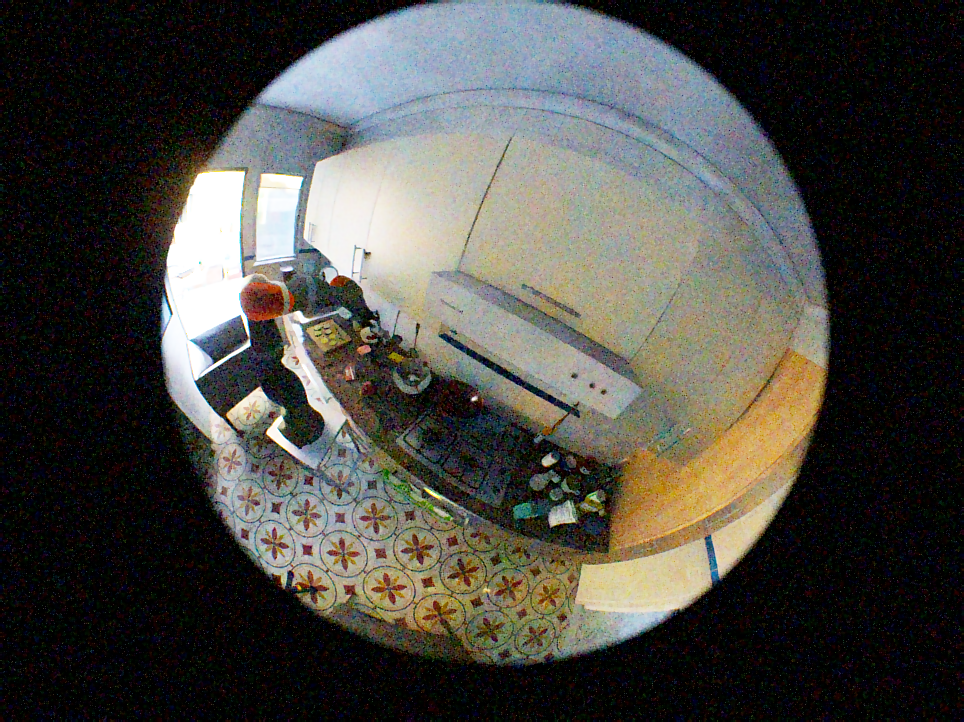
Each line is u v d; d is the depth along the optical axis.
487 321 0.409
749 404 0.244
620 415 0.485
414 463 0.646
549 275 0.448
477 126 0.592
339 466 0.911
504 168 0.386
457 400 1.017
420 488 0.662
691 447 0.393
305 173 0.783
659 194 0.266
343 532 0.511
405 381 0.897
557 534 0.508
